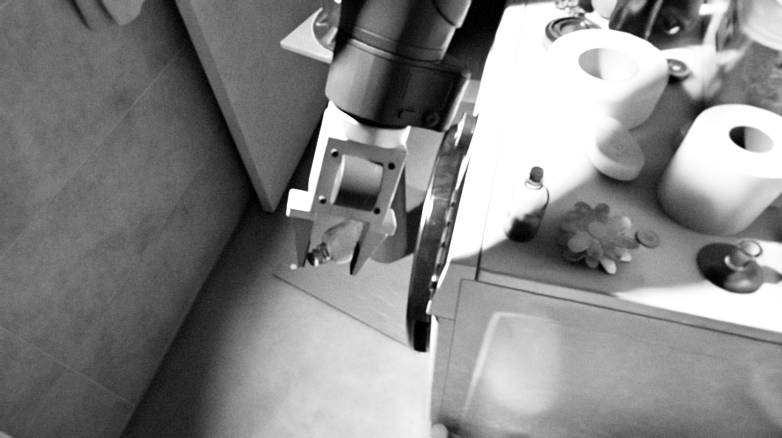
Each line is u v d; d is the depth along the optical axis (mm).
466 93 2004
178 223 1335
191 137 1320
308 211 422
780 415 623
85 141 981
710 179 486
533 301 549
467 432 1099
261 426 1258
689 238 534
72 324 1037
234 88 1277
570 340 609
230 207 1593
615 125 603
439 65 348
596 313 534
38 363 971
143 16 1069
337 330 1407
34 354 958
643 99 596
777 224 540
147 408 1299
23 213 878
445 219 790
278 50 1482
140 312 1248
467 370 777
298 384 1319
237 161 1582
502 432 1024
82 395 1104
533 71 720
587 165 604
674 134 630
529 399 820
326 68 1906
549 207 568
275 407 1285
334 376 1327
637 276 509
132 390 1276
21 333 920
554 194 579
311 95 1807
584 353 628
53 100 894
